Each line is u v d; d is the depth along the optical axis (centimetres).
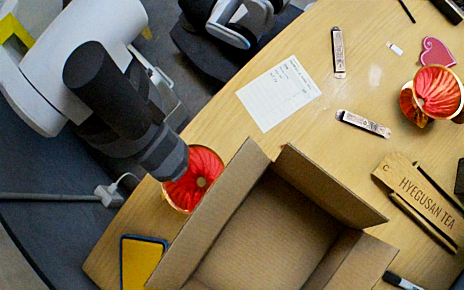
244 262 62.5
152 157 32.4
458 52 79.1
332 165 68.9
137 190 58.0
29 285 34.8
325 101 69.4
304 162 47.5
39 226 49.6
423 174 73.3
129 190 131.0
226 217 50.0
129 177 133.1
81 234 65.4
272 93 66.6
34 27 18.6
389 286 70.2
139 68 25.0
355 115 69.8
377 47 73.4
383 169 69.0
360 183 70.1
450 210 72.4
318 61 69.6
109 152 27.3
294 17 141.5
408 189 70.1
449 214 72.3
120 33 19.5
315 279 60.8
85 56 15.9
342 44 70.1
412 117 73.9
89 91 16.2
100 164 120.9
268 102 66.2
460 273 77.2
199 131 62.3
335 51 69.6
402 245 71.6
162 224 59.0
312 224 66.5
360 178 70.2
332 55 70.5
